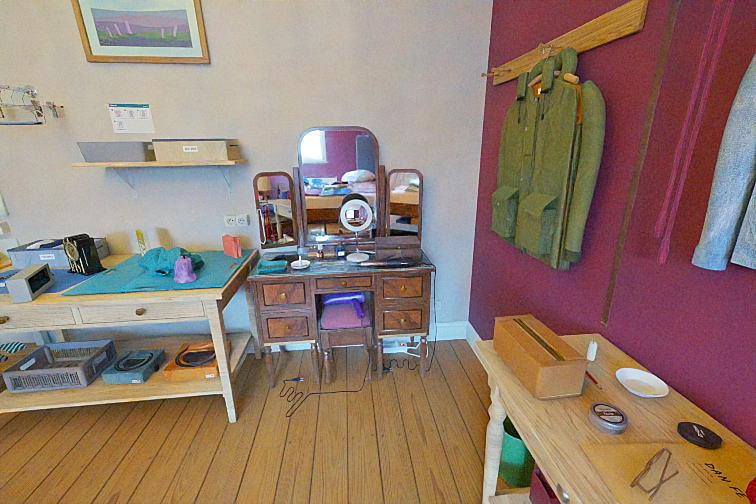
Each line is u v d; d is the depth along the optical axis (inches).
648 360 38.93
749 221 26.13
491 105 76.29
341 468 60.13
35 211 78.13
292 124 77.39
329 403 75.02
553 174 48.60
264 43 72.11
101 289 61.17
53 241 78.31
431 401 75.08
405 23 73.38
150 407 75.10
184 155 69.28
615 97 41.93
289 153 79.22
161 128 75.24
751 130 25.96
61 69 70.38
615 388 35.49
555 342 36.44
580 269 49.39
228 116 75.70
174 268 67.24
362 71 75.41
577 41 47.17
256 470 60.12
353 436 66.55
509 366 38.63
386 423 69.45
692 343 33.91
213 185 79.85
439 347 94.60
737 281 29.83
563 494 27.95
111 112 73.40
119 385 70.39
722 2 30.24
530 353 34.62
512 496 47.95
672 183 32.72
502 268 74.24
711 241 28.76
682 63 33.77
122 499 55.95
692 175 33.17
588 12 45.94
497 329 40.91
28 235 79.57
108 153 67.83
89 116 73.33
